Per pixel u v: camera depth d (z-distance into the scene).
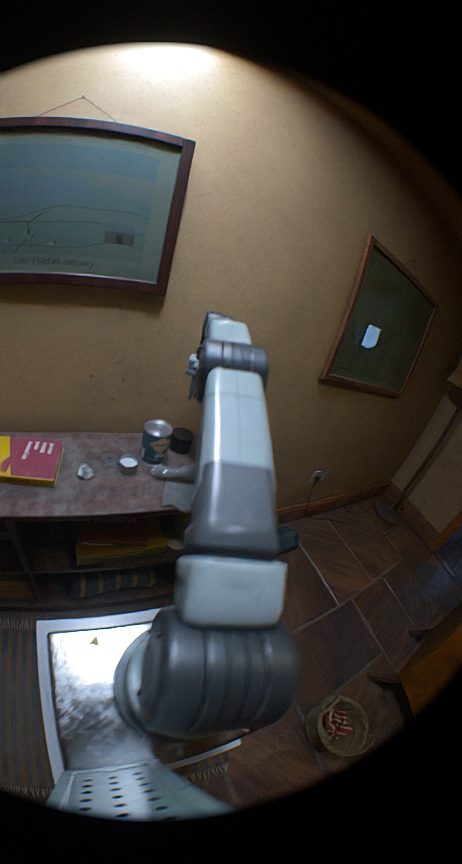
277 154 0.477
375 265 0.732
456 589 1.114
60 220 0.511
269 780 0.401
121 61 0.246
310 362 0.963
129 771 0.131
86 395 0.831
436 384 1.383
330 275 0.751
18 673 0.727
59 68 0.230
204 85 0.322
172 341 0.793
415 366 1.175
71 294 0.643
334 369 0.998
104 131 0.383
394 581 1.282
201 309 0.751
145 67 0.269
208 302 0.742
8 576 0.856
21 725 0.546
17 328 0.655
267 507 0.217
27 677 0.724
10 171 0.397
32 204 0.467
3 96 0.250
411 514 1.796
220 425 0.274
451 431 1.457
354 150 0.443
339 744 0.469
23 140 0.353
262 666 0.139
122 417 0.912
